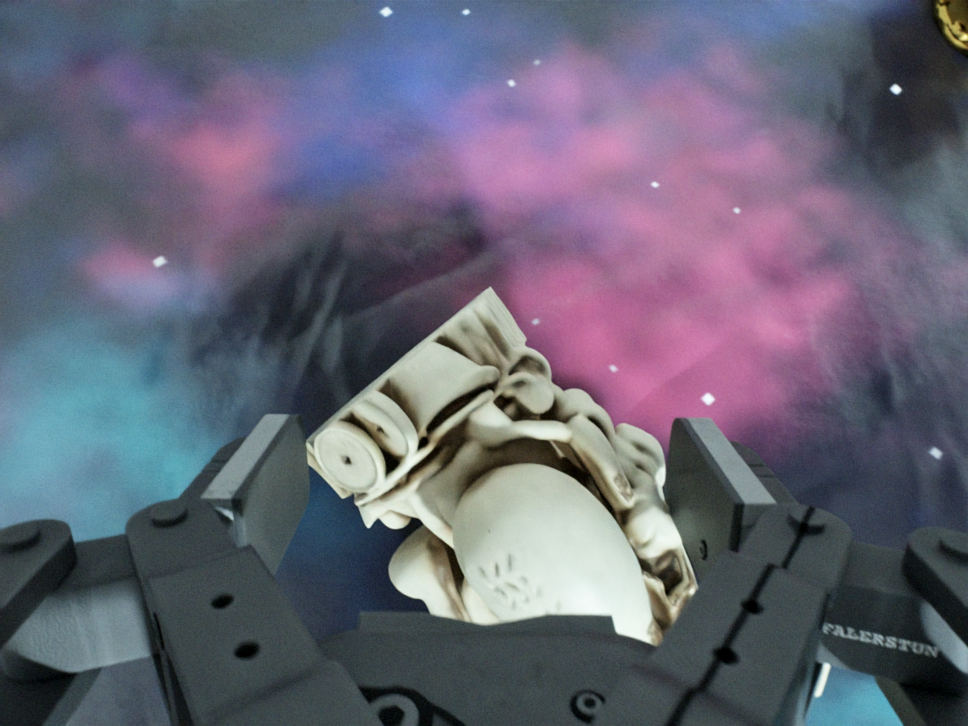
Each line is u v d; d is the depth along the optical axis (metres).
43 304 0.188
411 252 0.195
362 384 0.186
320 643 0.077
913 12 0.220
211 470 0.123
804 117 0.210
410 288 0.193
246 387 0.185
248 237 0.194
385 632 0.078
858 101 0.212
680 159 0.205
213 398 0.184
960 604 0.082
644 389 0.189
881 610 0.092
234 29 0.209
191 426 0.182
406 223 0.197
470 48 0.211
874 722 0.172
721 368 0.191
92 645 0.095
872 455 0.187
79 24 0.207
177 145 0.200
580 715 0.066
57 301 0.188
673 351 0.192
